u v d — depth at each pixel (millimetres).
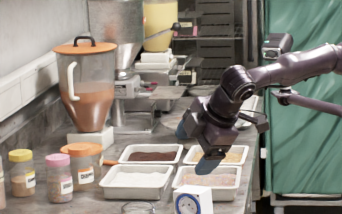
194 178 2141
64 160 2036
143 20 2669
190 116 1398
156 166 2201
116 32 2618
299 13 3801
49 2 2794
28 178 2102
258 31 4036
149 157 2355
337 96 3868
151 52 3007
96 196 2098
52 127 2764
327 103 1885
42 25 2716
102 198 2080
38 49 2672
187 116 1443
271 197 4067
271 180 4024
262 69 1373
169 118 2556
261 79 1365
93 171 2154
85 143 2300
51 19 2816
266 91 3925
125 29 2622
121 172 2216
